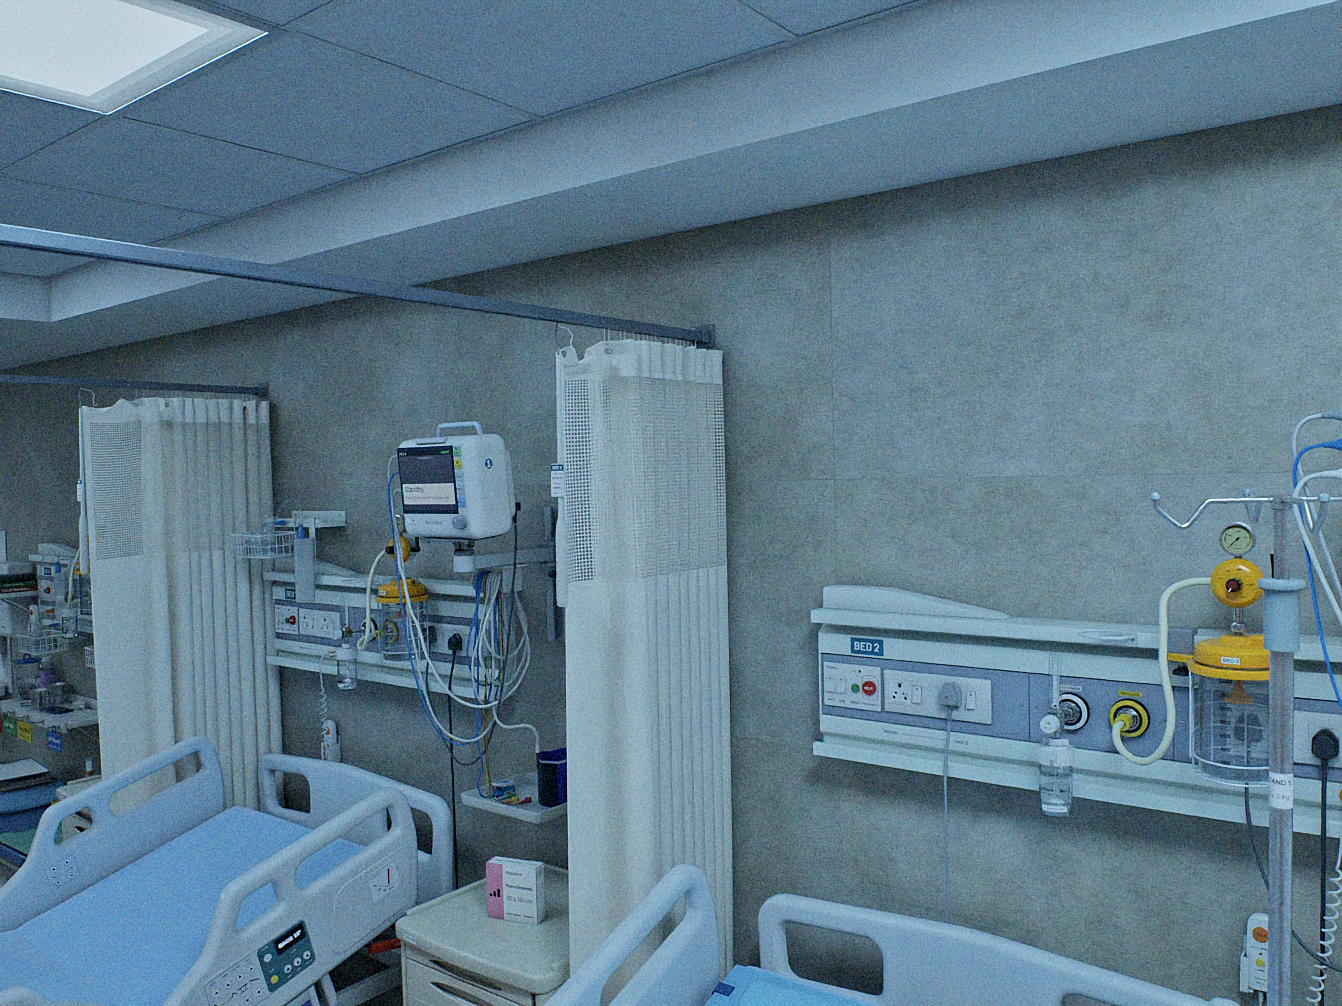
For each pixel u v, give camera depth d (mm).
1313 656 1668
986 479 2092
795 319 2345
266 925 2430
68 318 3582
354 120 2134
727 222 2446
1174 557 1883
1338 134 1702
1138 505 1918
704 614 2393
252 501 3619
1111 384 1939
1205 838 1867
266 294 3234
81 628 4400
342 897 2590
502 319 2916
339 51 1779
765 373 2399
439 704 3143
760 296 2399
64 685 4676
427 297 1829
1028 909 2070
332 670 3301
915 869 2217
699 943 2100
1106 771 1907
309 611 3422
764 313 2394
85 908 2871
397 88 1965
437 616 3041
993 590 2091
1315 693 1698
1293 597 1188
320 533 3482
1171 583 1888
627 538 2243
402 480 2522
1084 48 1506
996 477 2079
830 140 1855
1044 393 2015
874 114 1722
